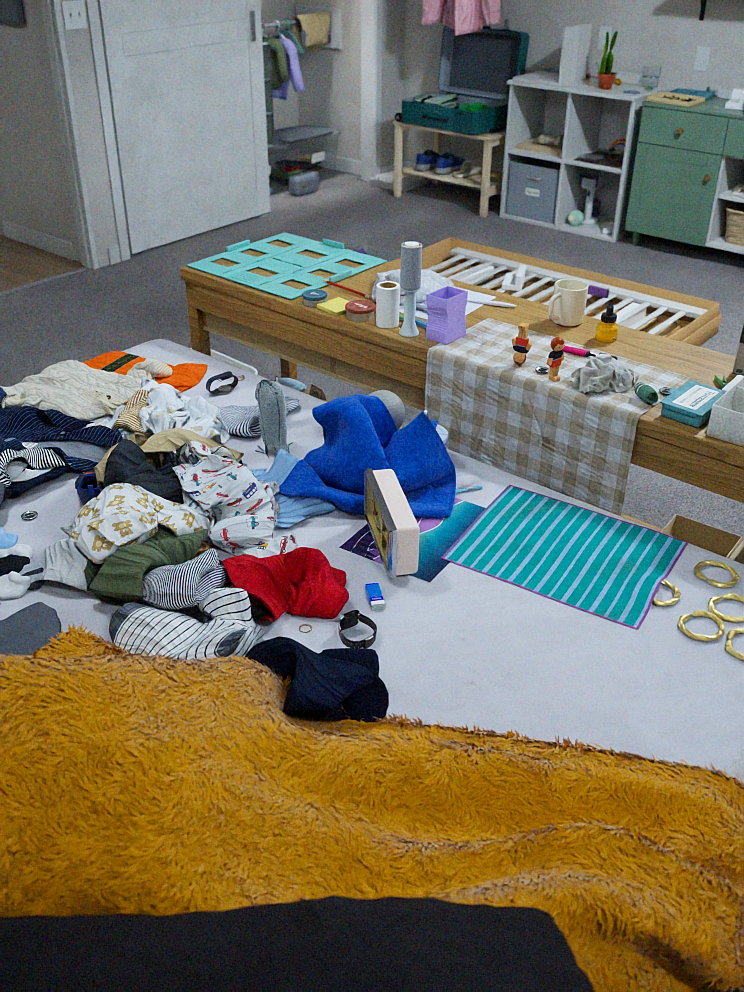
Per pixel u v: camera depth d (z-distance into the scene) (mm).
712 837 1234
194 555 1765
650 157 4985
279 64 5788
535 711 1502
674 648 1629
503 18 5643
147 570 1709
